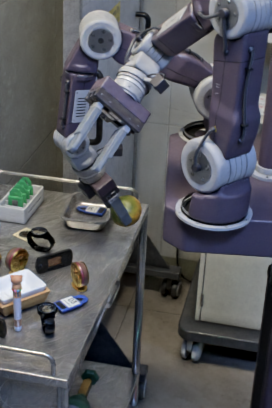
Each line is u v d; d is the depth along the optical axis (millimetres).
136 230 2227
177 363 3087
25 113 2854
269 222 1569
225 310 2983
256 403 2039
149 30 1570
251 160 1529
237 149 1489
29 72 2835
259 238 1586
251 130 1480
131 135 3187
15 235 2173
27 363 1714
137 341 2561
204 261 2912
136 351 2578
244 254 1604
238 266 2890
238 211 1541
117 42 1767
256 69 1427
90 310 1890
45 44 2965
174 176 1725
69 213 2270
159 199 3455
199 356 3091
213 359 3117
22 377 1692
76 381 2575
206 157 1495
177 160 1796
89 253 2111
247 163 1525
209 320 3017
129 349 3150
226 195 1516
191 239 1596
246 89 1422
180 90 3222
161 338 3219
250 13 1349
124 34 1772
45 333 1789
